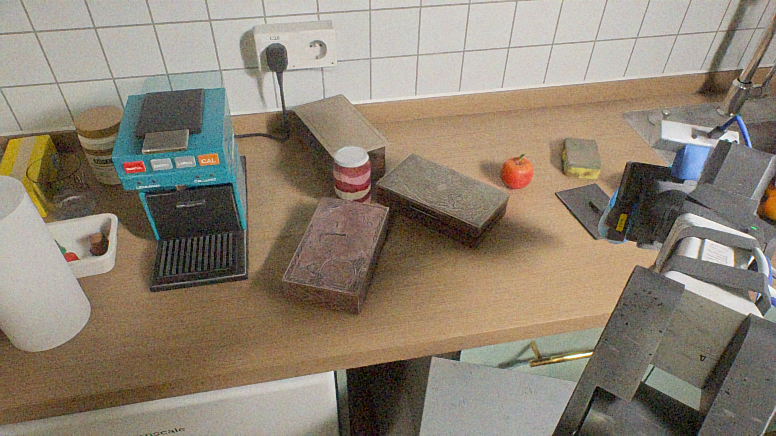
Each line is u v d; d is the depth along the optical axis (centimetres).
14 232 65.5
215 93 86.9
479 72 119.0
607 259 91.8
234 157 89.0
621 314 31.6
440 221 94.6
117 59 102.0
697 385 33.4
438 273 89.0
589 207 100.6
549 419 72.6
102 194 102.5
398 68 114.5
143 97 85.7
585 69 123.8
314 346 78.4
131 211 99.1
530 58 119.1
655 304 31.0
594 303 84.9
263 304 83.9
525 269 89.9
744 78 119.4
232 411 81.5
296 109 109.7
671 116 123.5
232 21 101.4
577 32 117.0
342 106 110.8
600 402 31.5
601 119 124.0
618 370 31.2
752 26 124.7
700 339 32.7
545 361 89.5
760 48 114.6
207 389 76.8
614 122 123.1
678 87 131.4
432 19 108.7
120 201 101.1
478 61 117.1
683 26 121.2
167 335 79.5
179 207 86.5
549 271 89.7
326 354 77.5
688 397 121.5
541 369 99.6
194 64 105.5
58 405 72.6
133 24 98.4
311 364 77.6
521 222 98.3
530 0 110.0
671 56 126.0
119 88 105.8
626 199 66.1
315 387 81.5
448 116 124.1
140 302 83.9
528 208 101.1
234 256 87.0
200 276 85.1
